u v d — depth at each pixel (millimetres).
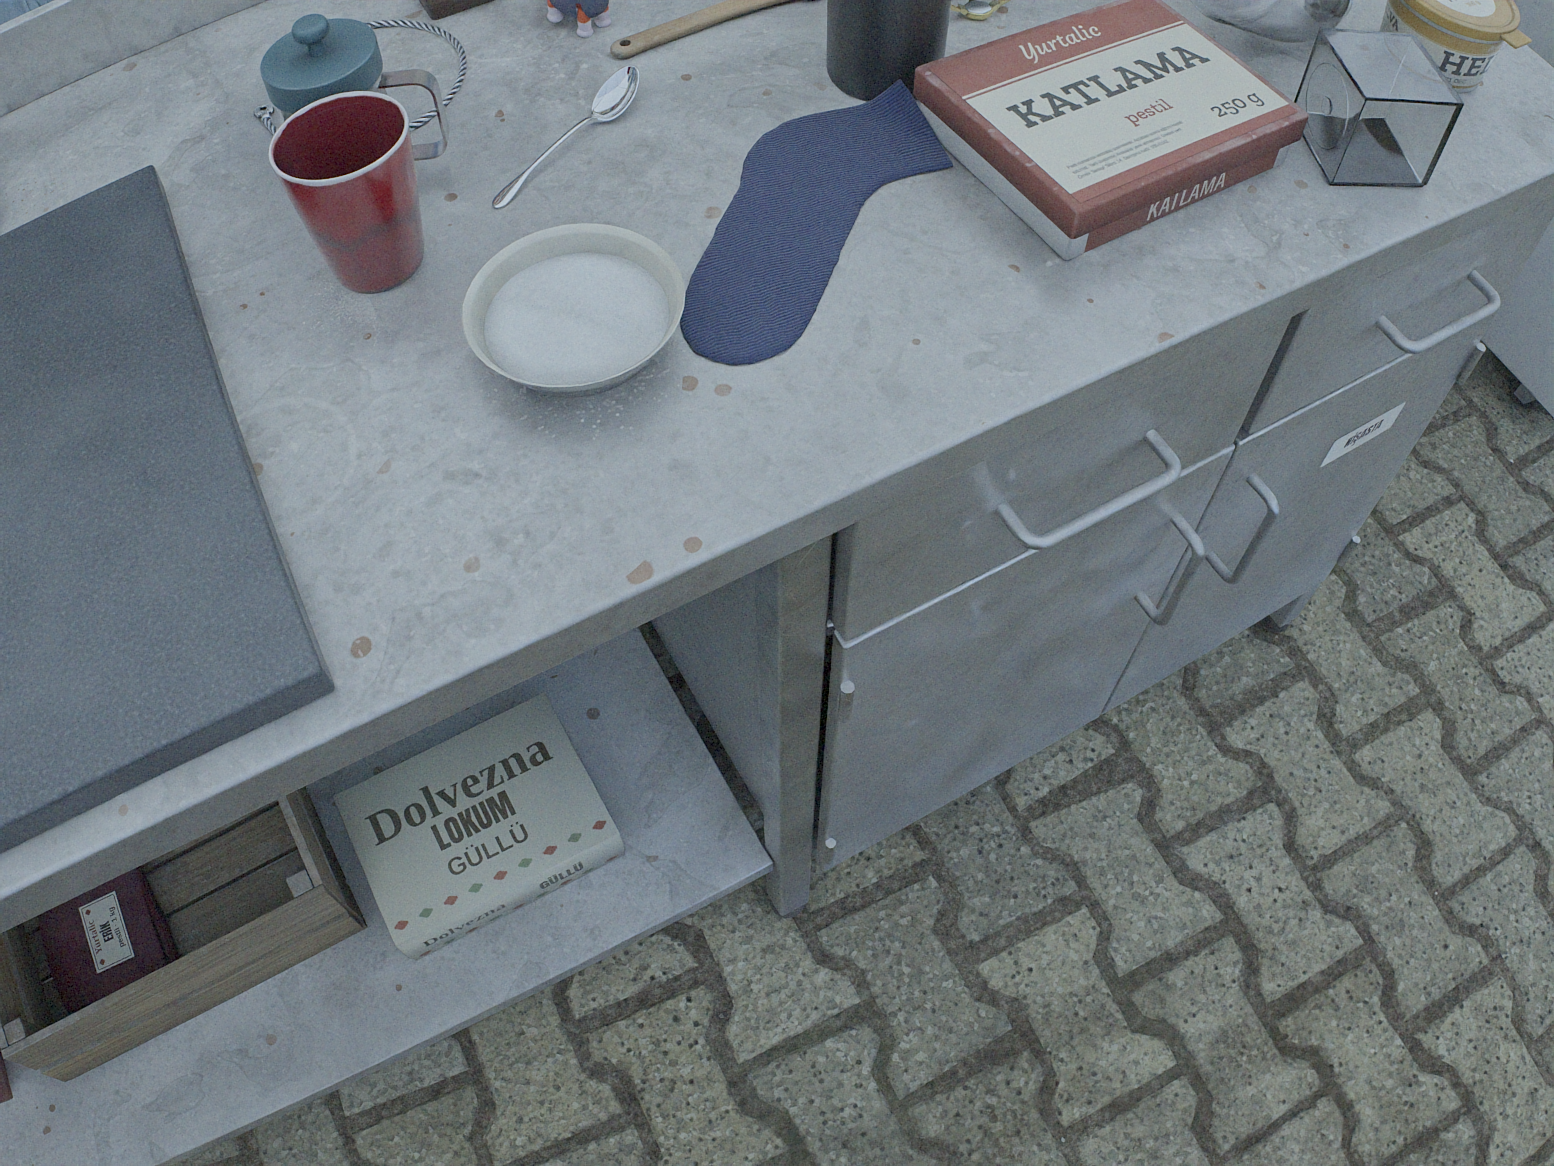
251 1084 1076
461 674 571
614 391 656
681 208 730
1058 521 828
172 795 534
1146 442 793
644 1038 1291
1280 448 954
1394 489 1679
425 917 1104
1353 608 1579
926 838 1416
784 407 652
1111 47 756
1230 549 1092
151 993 1013
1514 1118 1224
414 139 766
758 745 1088
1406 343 840
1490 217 787
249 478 597
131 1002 1004
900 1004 1314
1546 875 1381
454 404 651
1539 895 1368
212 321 684
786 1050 1290
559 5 806
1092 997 1317
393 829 1148
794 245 710
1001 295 696
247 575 567
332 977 1135
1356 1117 1241
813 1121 1248
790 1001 1315
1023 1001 1316
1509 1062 1260
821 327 681
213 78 810
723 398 654
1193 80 741
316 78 641
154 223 696
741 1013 1308
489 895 1117
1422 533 1641
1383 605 1579
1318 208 746
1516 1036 1275
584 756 1261
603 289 666
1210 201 745
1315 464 1036
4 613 554
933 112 745
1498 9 784
